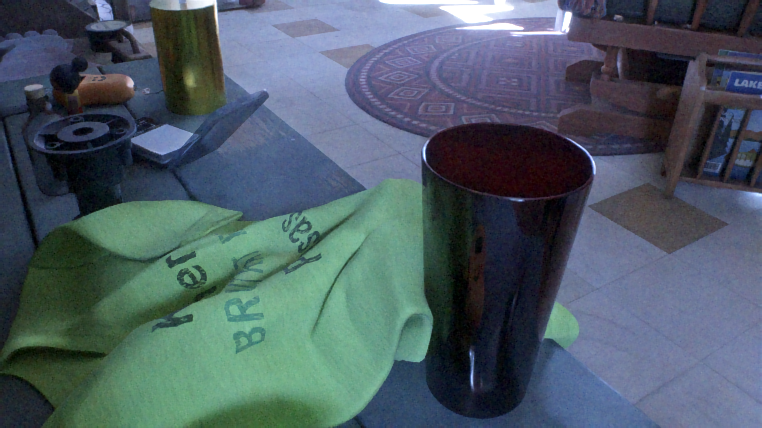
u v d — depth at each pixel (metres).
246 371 0.360
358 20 2.860
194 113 0.741
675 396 0.971
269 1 3.147
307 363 0.380
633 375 1.009
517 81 2.188
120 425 0.331
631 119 1.729
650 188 1.551
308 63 2.317
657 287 1.209
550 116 1.923
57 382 0.379
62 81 0.627
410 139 1.765
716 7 1.547
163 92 0.747
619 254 1.302
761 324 1.120
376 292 0.345
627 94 1.700
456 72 2.254
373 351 0.358
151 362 0.339
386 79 2.173
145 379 0.337
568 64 2.183
